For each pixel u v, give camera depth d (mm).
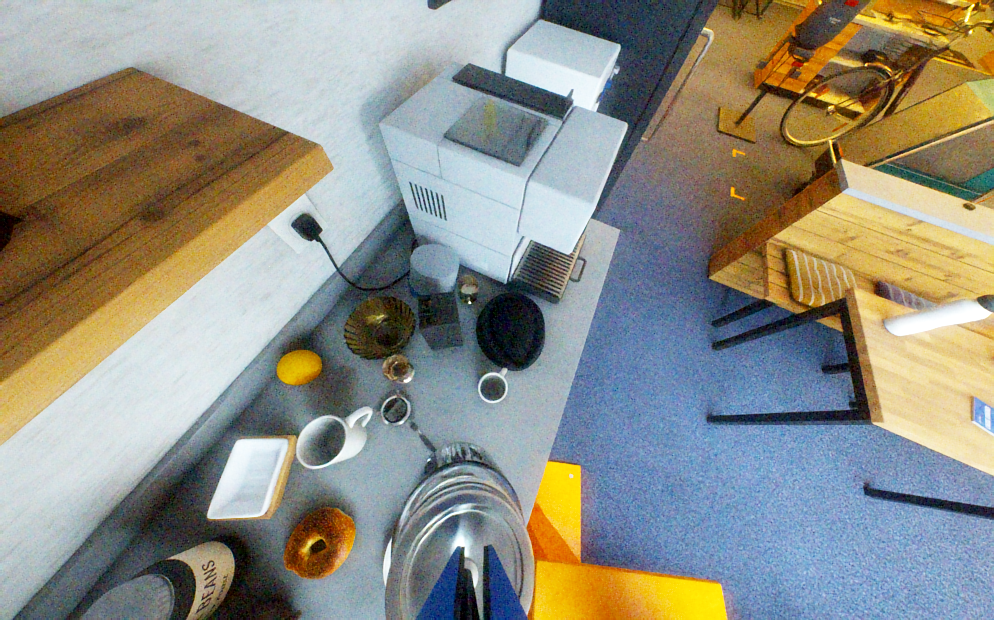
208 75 304
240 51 320
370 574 434
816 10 2148
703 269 1993
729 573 1202
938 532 1357
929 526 1365
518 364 590
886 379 890
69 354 148
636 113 1148
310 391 546
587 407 1467
